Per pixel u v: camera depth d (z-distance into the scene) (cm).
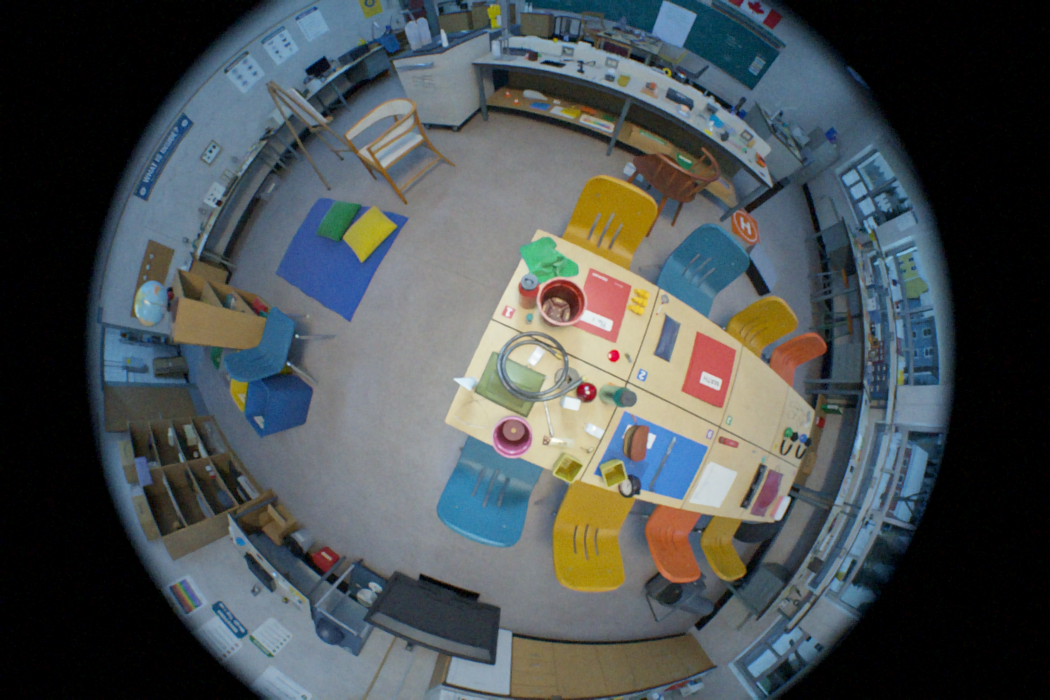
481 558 147.3
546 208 171.7
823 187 132.3
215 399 157.3
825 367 152.2
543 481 153.9
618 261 121.9
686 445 87.5
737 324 116.8
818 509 86.8
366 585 130.6
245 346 112.2
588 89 143.3
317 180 181.2
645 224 101.4
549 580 144.6
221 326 84.5
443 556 147.2
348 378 160.6
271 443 154.3
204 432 133.4
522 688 61.4
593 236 122.6
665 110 101.1
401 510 151.1
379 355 162.1
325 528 147.0
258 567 66.1
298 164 187.4
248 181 146.0
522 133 181.0
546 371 91.1
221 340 86.8
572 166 176.3
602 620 136.6
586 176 175.2
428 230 170.6
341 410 158.3
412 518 150.6
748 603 75.6
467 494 97.0
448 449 156.1
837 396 119.6
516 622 138.1
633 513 122.1
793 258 171.3
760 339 113.6
